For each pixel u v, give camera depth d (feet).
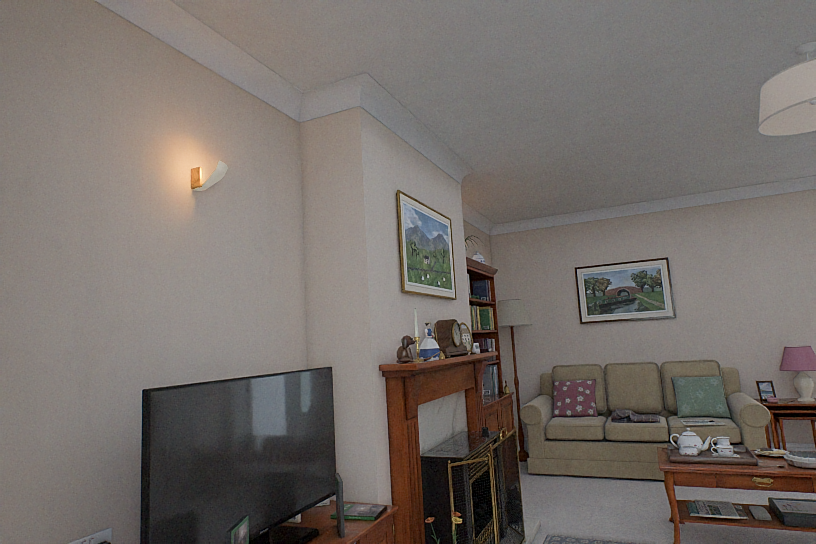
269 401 5.968
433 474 8.438
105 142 5.373
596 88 8.776
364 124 8.270
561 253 18.048
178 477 4.736
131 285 5.466
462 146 11.054
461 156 11.656
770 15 6.975
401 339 7.970
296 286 8.085
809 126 8.331
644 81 8.629
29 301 4.539
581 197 15.841
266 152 7.771
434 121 9.708
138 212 5.641
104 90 5.428
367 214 8.026
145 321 5.572
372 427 7.531
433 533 8.339
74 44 5.180
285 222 8.008
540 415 14.809
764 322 15.366
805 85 7.240
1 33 4.570
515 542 9.090
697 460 9.558
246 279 7.074
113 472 5.063
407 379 7.909
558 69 8.067
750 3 6.686
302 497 6.321
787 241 15.327
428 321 9.814
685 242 16.458
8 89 4.572
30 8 4.824
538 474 14.854
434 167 11.067
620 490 12.925
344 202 8.128
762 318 15.397
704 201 16.322
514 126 10.163
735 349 15.605
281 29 6.641
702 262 16.203
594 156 12.190
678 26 7.103
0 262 4.366
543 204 16.418
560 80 8.423
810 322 14.902
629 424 13.965
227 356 6.600
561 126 10.302
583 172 13.365
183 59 6.472
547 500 12.489
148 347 5.570
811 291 14.964
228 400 5.395
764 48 7.812
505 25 6.843
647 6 6.620
